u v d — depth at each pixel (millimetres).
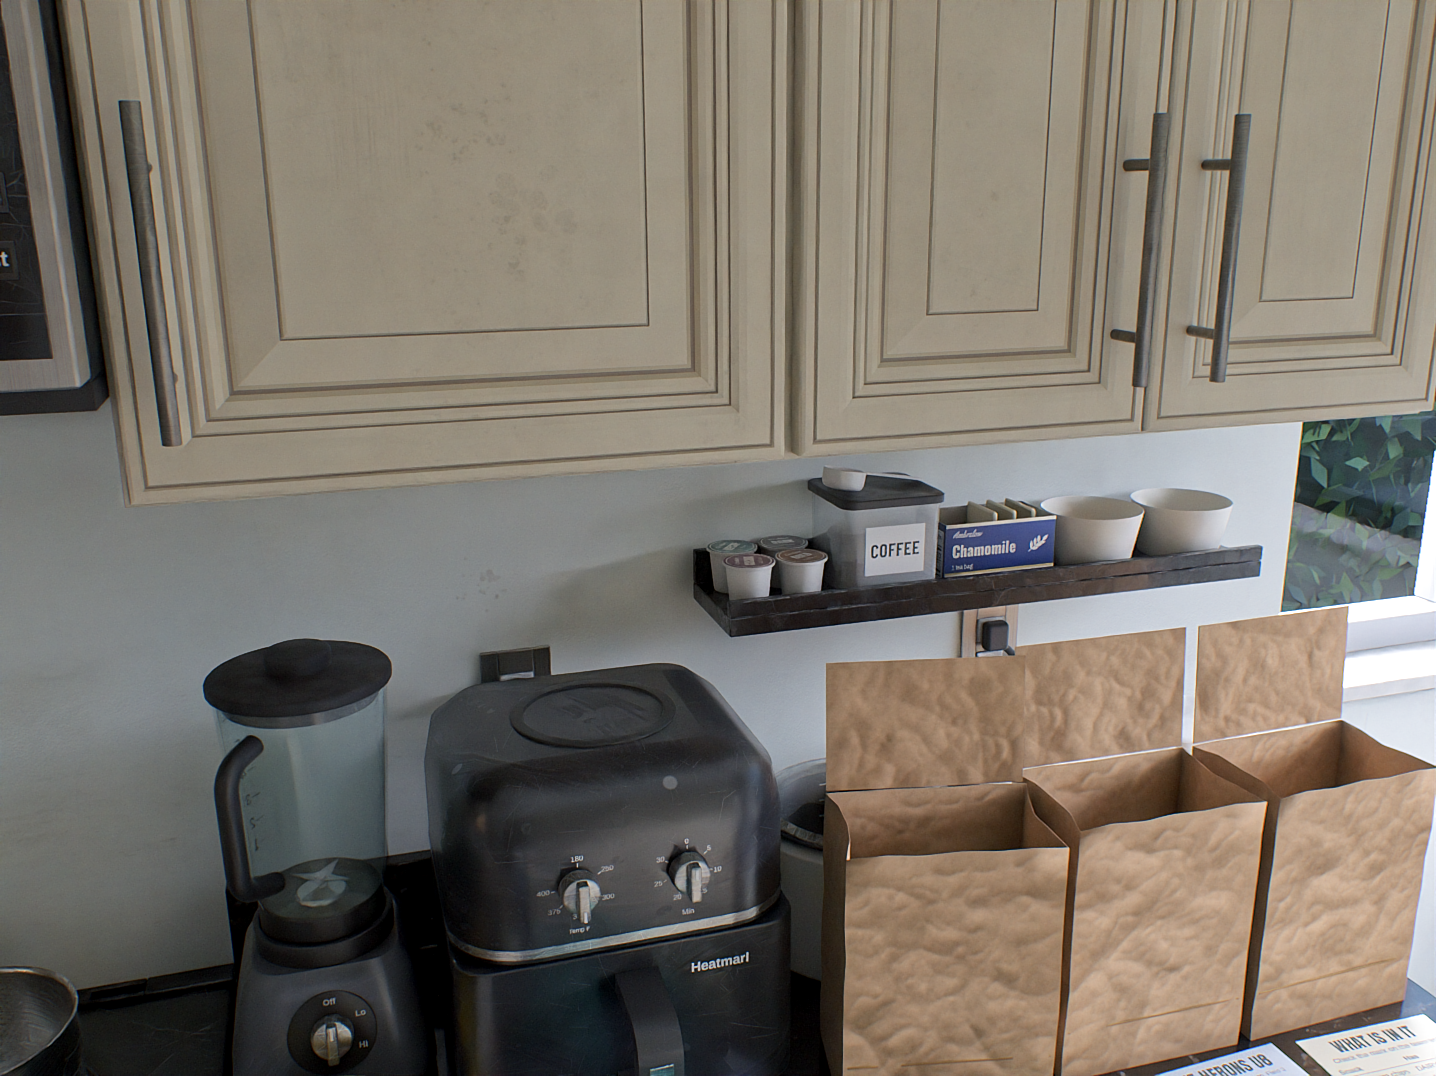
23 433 1090
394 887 1277
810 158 900
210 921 1250
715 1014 1037
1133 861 1064
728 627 1206
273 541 1176
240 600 1181
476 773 982
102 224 776
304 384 844
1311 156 1029
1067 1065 1101
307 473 850
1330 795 1111
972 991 1042
